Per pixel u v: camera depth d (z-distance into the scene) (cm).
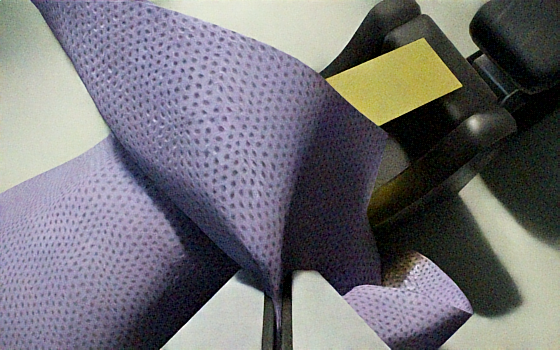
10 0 22.1
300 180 10.0
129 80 9.8
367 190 12.5
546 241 18.5
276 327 9.7
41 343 11.4
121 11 9.6
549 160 19.6
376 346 8.6
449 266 18.2
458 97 14.2
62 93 20.6
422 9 22.0
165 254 11.1
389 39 15.1
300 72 9.7
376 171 12.7
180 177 9.6
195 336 8.8
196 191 9.5
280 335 10.2
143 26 9.4
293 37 21.5
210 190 9.2
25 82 20.8
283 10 22.0
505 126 13.8
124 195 11.2
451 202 19.0
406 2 15.2
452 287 14.9
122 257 11.0
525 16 15.2
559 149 19.7
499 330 17.4
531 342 17.3
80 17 10.2
